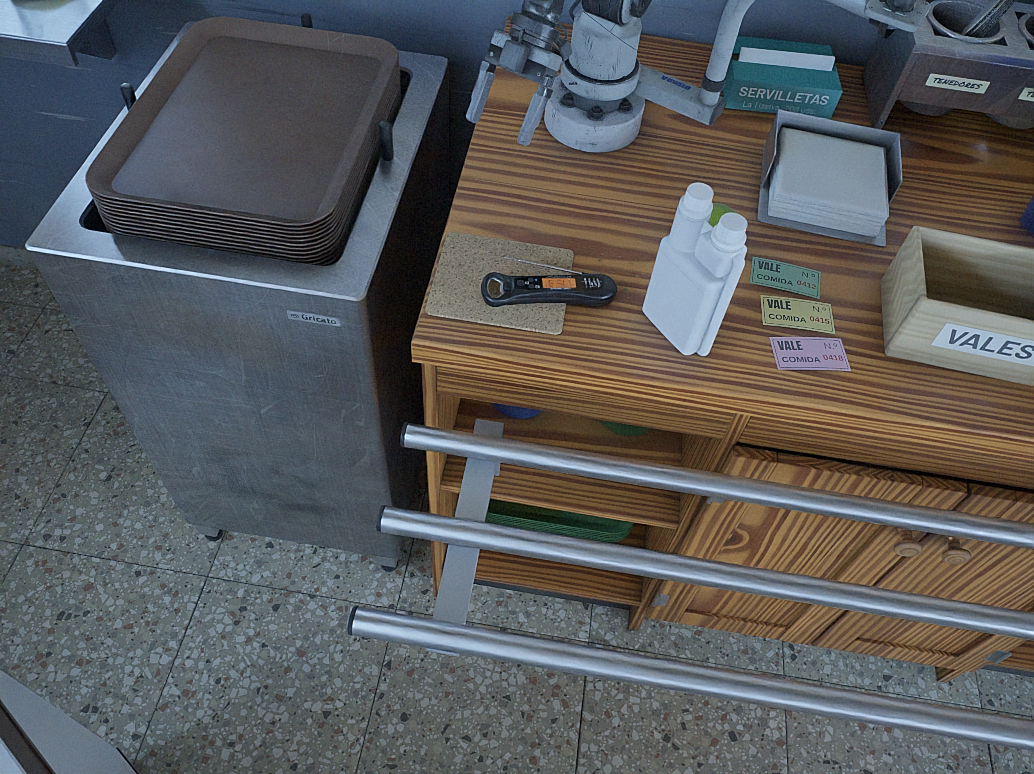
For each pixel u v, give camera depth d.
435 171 1.381
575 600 1.723
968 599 1.336
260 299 1.051
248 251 1.075
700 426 1.084
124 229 1.074
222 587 1.697
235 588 1.698
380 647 1.645
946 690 1.665
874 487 1.100
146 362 1.210
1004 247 0.981
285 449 1.357
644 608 1.596
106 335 1.169
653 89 1.146
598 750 1.556
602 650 0.846
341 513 1.520
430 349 0.971
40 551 1.716
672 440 1.407
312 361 1.144
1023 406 0.964
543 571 1.602
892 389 0.966
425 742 1.545
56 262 1.053
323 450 1.340
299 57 1.256
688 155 1.200
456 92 1.556
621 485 1.349
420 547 1.777
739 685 0.831
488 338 0.973
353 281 1.040
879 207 1.093
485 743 1.550
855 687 1.660
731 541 1.298
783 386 0.959
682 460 1.377
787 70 1.259
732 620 1.528
